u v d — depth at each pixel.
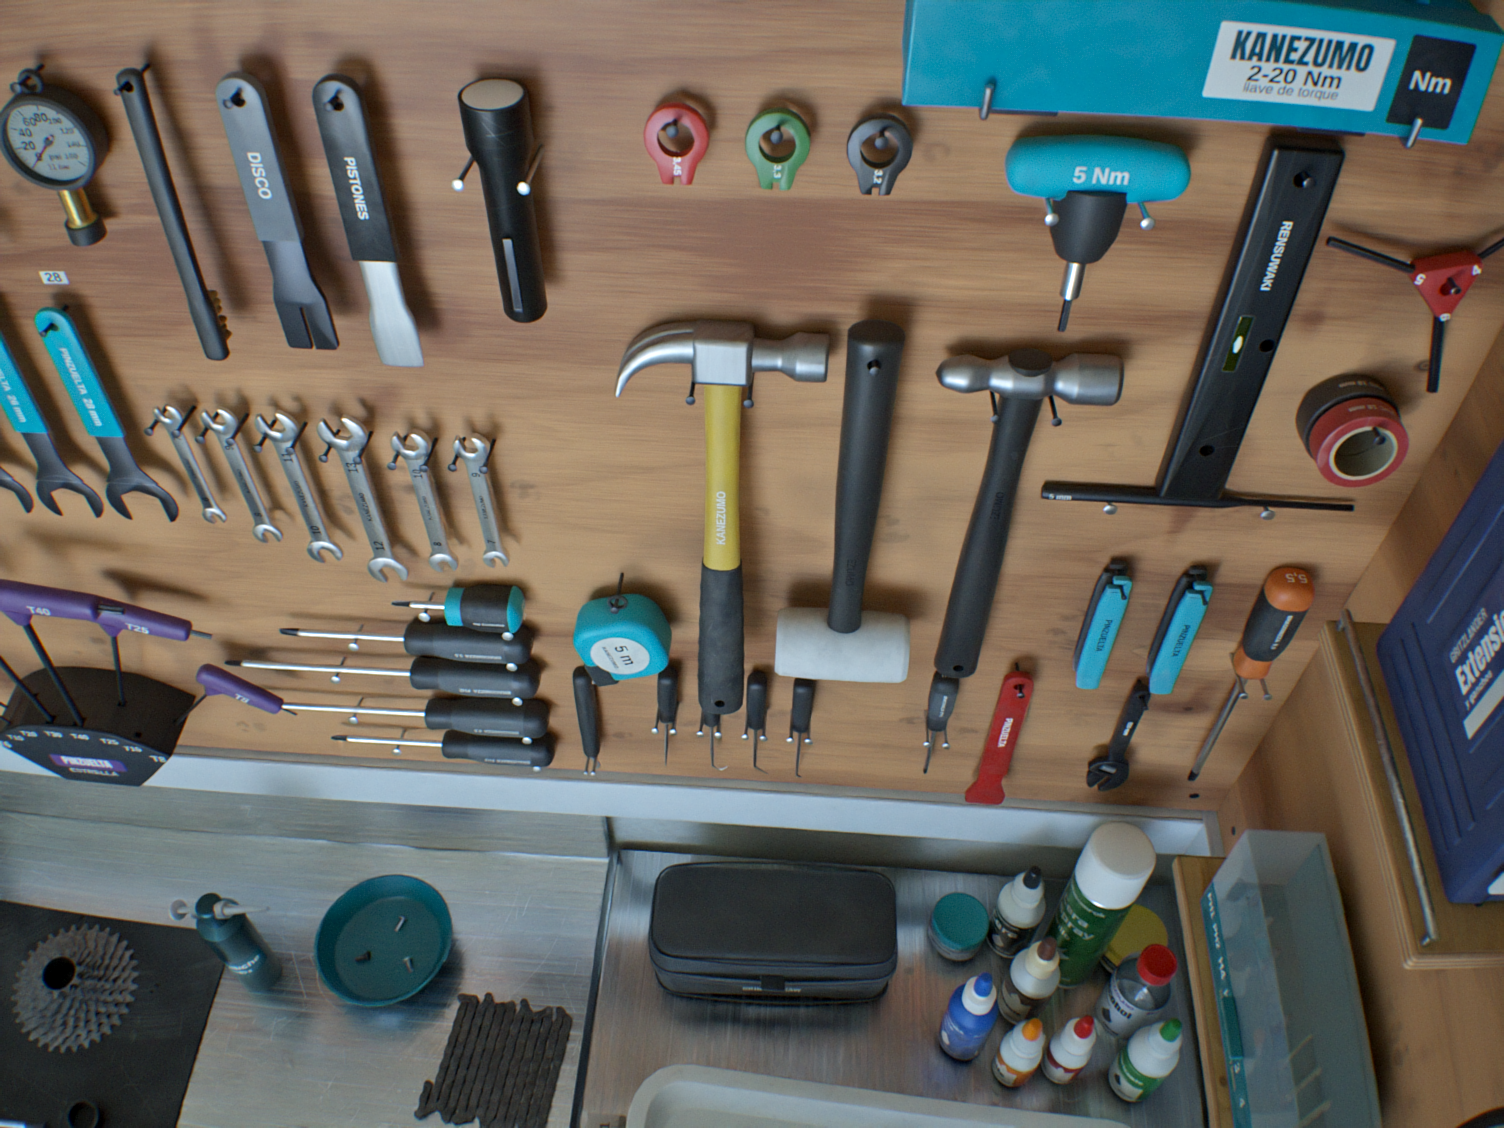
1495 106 0.573
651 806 1.144
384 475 0.836
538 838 1.222
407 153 0.643
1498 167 0.599
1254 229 0.614
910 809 1.114
